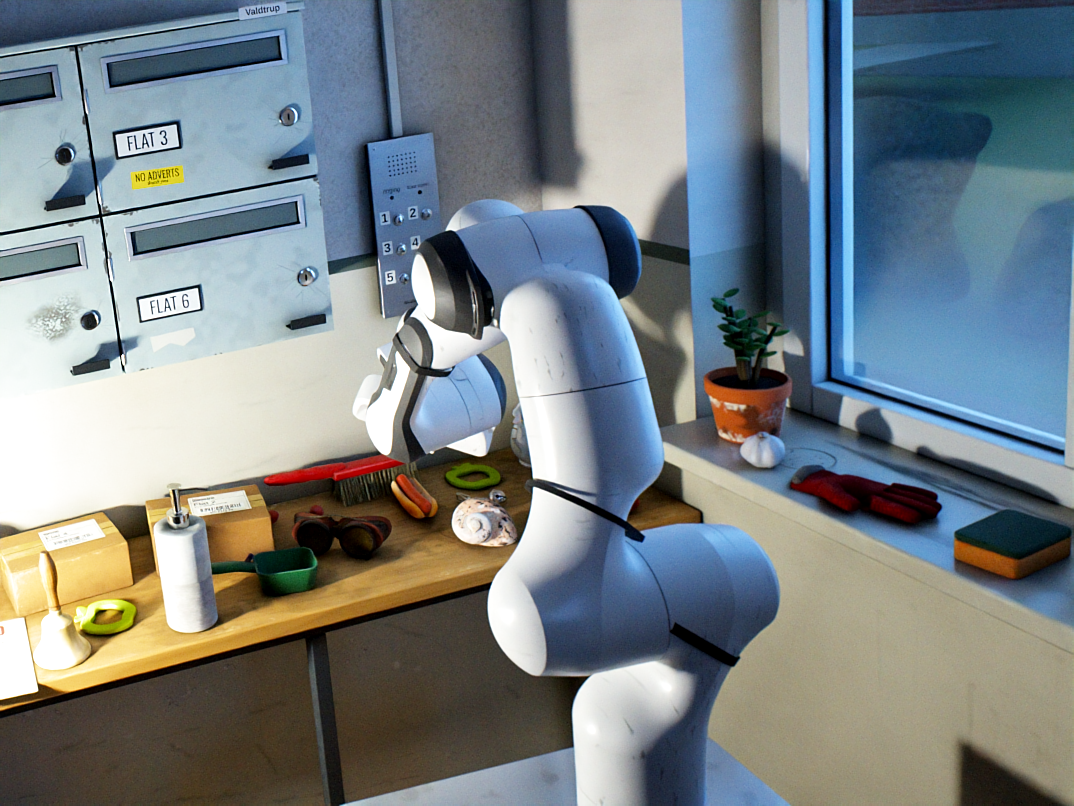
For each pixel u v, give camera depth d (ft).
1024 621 3.685
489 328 4.105
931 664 4.449
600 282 3.302
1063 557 3.894
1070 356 4.097
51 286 5.031
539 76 6.218
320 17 5.938
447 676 6.857
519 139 6.312
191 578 5.113
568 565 3.157
